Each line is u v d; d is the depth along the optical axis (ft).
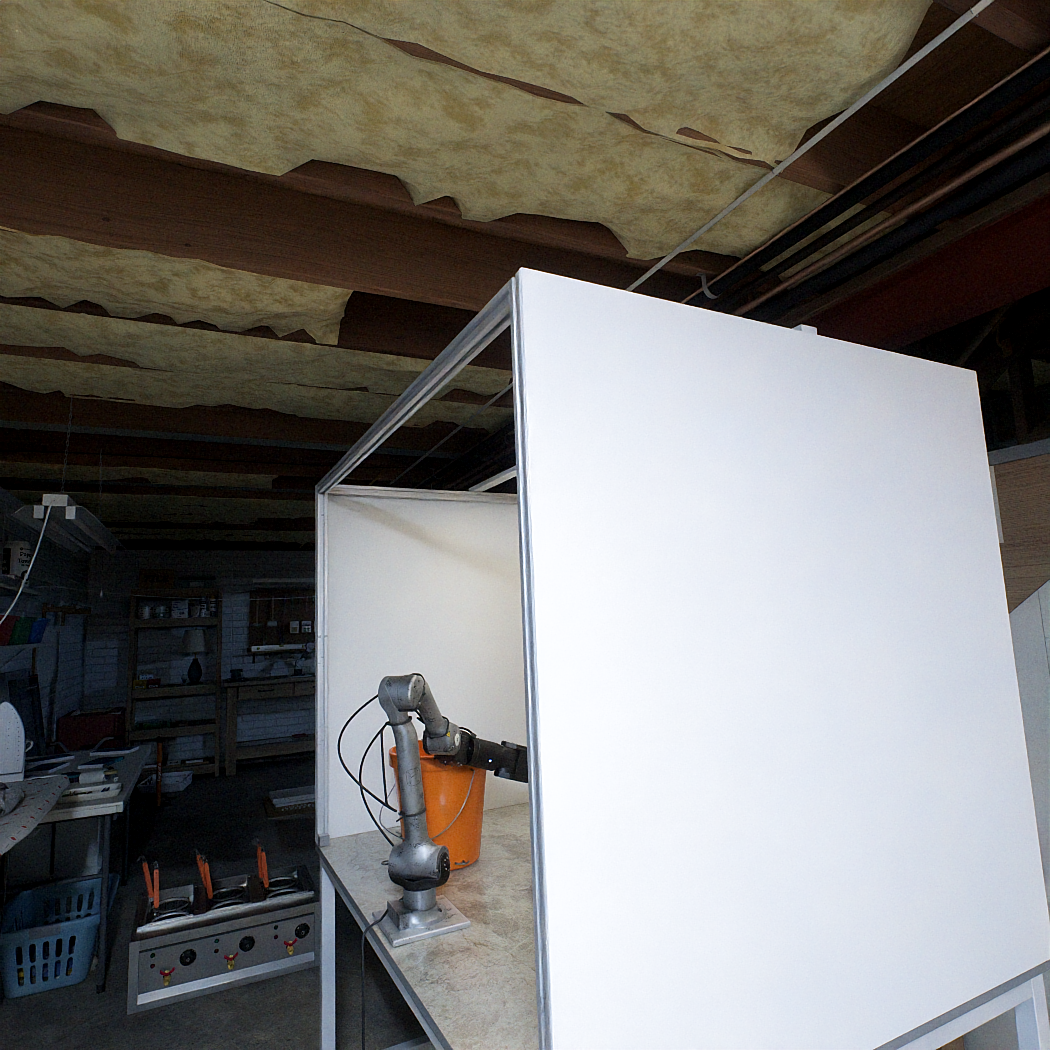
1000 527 5.532
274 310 6.139
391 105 3.861
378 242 6.074
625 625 2.676
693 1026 2.570
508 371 8.265
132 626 21.023
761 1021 2.720
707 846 2.714
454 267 6.371
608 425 2.771
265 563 22.928
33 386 7.906
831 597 3.249
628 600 2.699
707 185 4.713
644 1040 2.466
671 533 2.847
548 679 2.486
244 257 5.546
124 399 8.585
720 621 2.906
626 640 2.668
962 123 4.023
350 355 7.562
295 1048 7.409
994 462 5.581
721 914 2.700
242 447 11.625
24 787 7.348
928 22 4.389
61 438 10.498
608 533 2.698
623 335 2.873
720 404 3.082
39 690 15.777
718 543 2.962
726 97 4.015
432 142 4.130
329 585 6.566
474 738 5.163
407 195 4.787
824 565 3.257
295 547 25.449
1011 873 3.606
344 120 3.970
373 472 13.915
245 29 3.336
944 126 4.102
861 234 5.292
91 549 10.881
